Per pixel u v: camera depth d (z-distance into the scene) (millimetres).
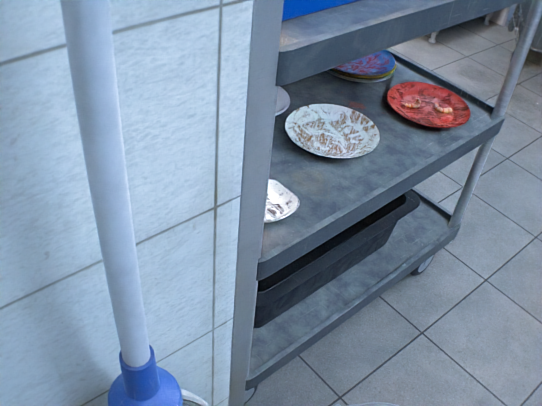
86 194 417
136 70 382
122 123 401
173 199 485
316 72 662
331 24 712
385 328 1419
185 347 647
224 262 596
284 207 941
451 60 2616
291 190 991
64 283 455
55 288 452
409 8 734
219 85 442
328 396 1263
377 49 720
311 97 1234
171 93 415
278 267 878
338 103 1225
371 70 1303
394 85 1309
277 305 1154
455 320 1453
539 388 1309
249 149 512
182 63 405
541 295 1540
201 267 573
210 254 570
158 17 368
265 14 428
